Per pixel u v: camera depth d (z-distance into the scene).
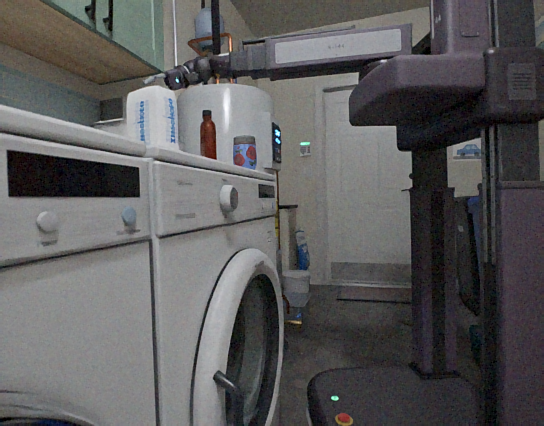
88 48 1.053
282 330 1.015
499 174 0.727
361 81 0.845
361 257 3.338
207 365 0.571
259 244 0.960
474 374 1.560
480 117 0.724
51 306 0.318
